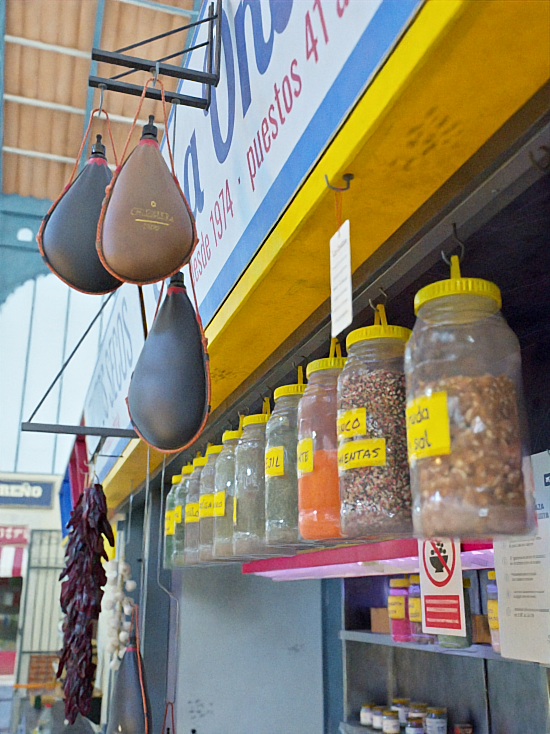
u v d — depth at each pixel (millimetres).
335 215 1093
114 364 3148
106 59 1227
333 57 957
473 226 1042
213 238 1555
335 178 986
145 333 2843
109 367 3311
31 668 9684
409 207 1070
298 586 4963
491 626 2109
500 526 848
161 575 3600
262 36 1194
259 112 1234
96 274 1185
